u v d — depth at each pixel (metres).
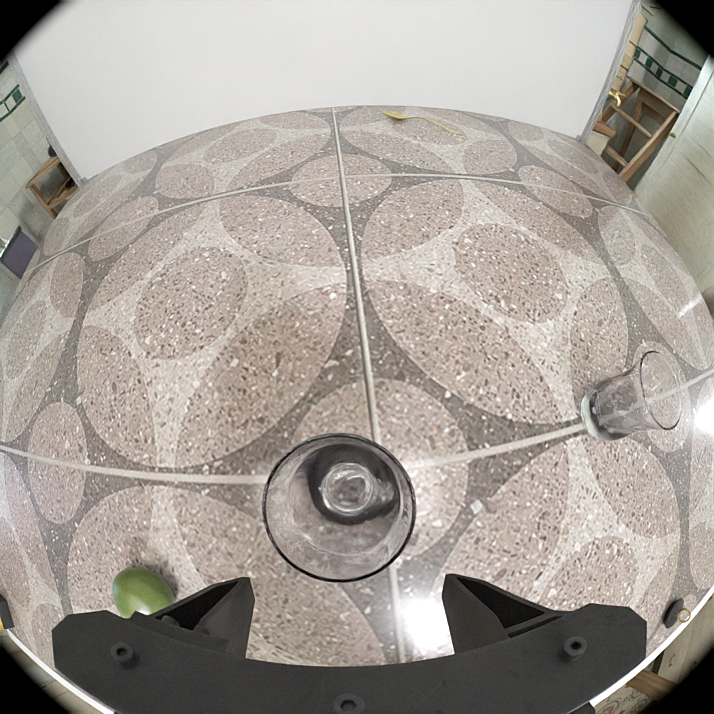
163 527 0.212
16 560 0.138
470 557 0.206
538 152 0.509
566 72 0.401
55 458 0.227
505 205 0.397
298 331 0.299
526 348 0.290
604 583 0.172
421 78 0.509
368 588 0.197
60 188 0.809
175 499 0.225
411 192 0.401
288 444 0.252
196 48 0.340
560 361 0.283
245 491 0.232
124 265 0.354
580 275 0.339
